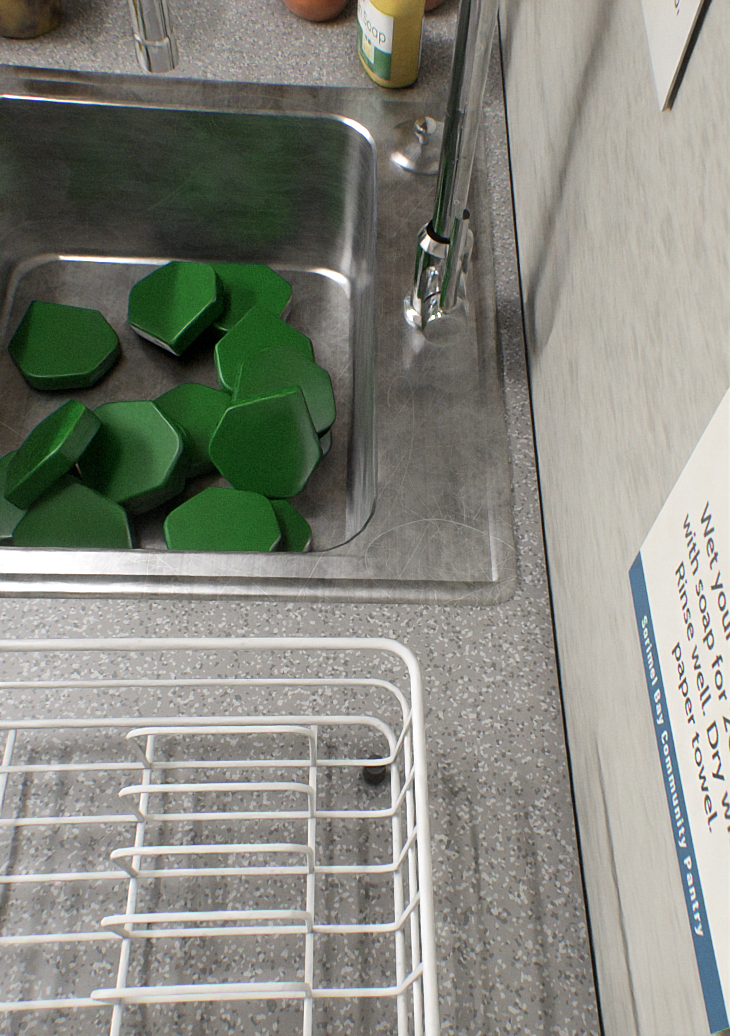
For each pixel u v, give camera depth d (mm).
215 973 563
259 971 564
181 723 609
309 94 948
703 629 402
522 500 731
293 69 969
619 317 548
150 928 573
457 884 591
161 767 596
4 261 1028
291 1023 553
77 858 591
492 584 690
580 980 569
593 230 612
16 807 604
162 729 529
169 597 676
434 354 796
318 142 958
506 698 651
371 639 532
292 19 1006
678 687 429
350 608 680
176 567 688
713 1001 394
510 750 633
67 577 679
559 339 694
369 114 939
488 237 864
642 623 479
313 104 942
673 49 466
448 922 581
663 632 449
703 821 402
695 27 454
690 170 449
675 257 462
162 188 1000
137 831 579
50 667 650
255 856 594
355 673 655
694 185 443
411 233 864
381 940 574
